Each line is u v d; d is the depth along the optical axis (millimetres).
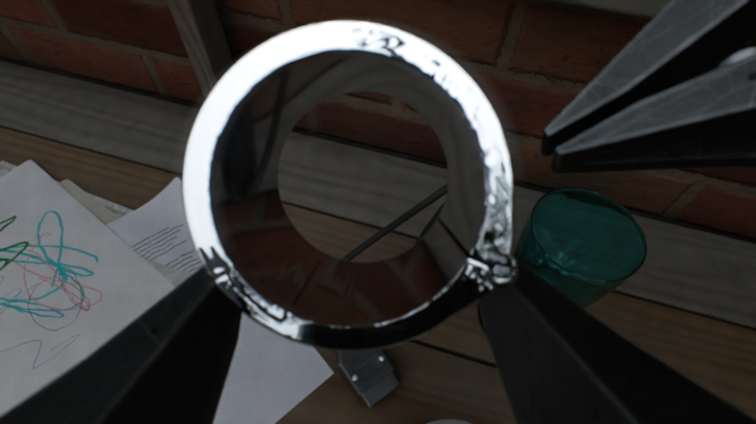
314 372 361
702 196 450
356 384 335
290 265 84
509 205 63
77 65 582
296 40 59
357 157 512
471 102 61
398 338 66
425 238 102
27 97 553
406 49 59
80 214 443
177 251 422
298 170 496
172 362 64
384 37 59
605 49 358
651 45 73
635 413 51
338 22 59
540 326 69
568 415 64
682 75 82
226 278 65
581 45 362
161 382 61
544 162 477
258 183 87
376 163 507
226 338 83
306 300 73
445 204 101
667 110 70
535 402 73
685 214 477
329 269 94
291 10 417
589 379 58
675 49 71
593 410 58
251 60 60
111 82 590
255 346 372
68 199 454
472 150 67
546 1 342
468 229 71
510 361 81
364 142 537
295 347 373
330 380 358
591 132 75
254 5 424
